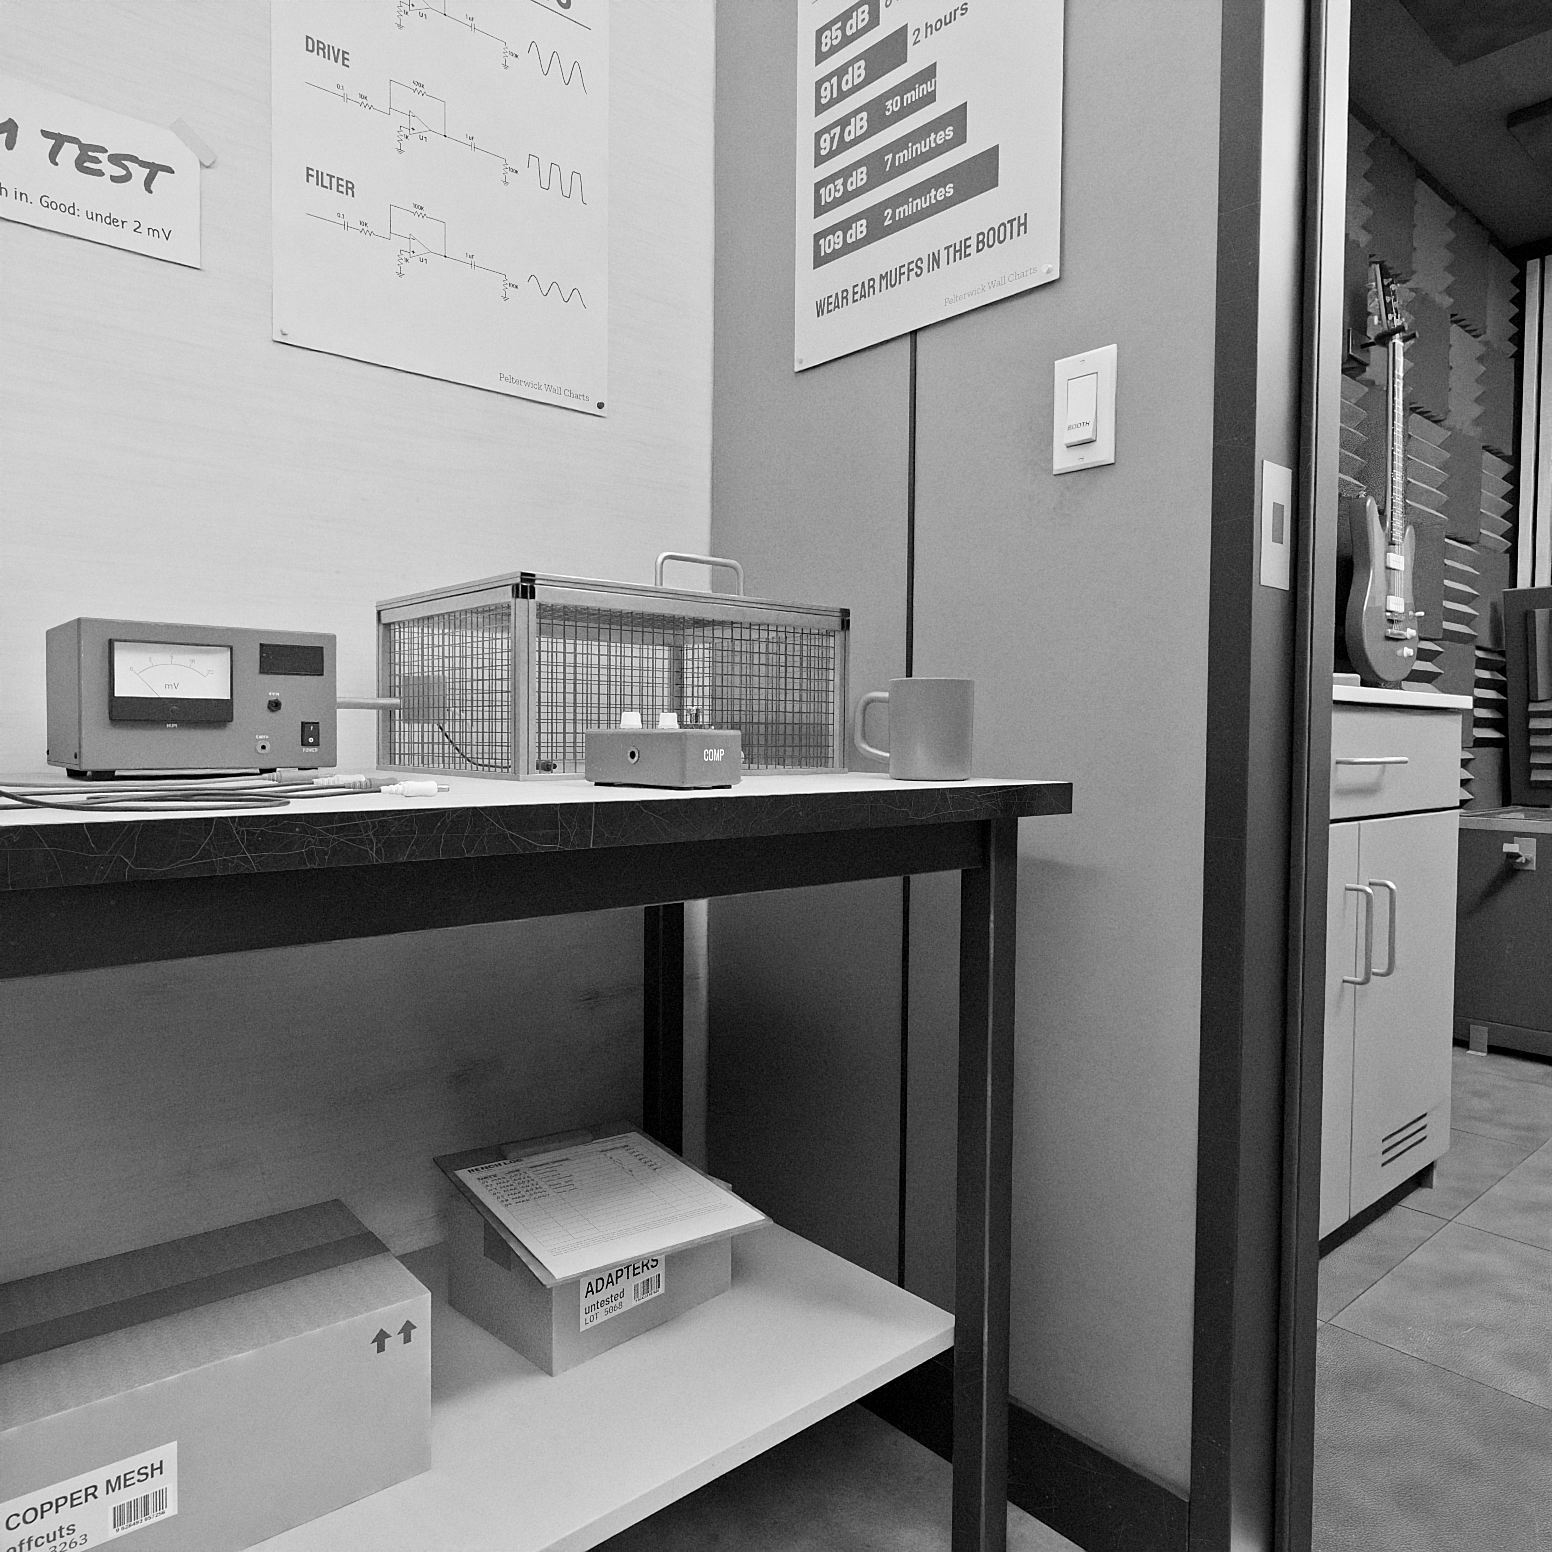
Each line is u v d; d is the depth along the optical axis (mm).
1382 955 1757
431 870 671
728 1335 1047
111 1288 850
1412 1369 1431
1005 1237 1051
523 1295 1005
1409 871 1824
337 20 1212
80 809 568
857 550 1349
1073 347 1115
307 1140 1229
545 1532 788
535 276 1379
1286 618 1016
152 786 814
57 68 1046
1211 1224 1005
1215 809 997
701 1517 1155
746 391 1503
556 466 1410
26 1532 686
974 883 1037
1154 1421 1064
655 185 1497
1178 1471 1046
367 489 1251
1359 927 1692
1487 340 3281
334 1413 805
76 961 550
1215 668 995
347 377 1233
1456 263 3044
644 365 1494
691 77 1531
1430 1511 1168
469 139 1317
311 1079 1230
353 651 1246
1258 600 979
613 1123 1294
